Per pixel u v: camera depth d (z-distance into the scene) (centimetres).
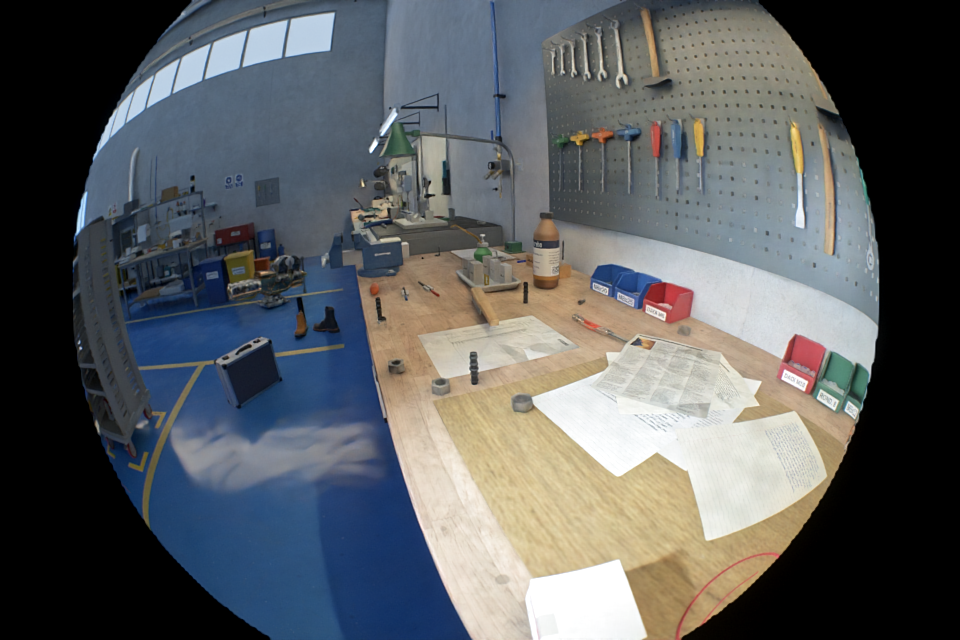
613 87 95.2
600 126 106.5
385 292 114.1
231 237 553.7
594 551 26.0
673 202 84.7
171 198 368.5
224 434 154.9
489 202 210.2
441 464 41.3
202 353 252.4
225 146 546.9
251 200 605.3
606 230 117.0
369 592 80.7
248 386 191.8
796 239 49.0
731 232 67.8
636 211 99.6
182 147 497.4
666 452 38.4
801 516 14.6
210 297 389.0
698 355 62.5
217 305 389.8
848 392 27.2
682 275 87.5
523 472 39.1
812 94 27.4
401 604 77.2
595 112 107.0
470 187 236.9
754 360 56.8
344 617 65.8
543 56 126.3
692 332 74.1
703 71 60.8
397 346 75.5
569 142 125.0
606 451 40.9
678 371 57.5
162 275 522.4
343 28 560.9
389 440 170.0
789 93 37.4
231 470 128.4
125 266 308.9
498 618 19.4
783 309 55.7
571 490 35.2
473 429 47.9
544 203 152.9
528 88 146.2
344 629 59.5
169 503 84.2
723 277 73.5
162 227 524.0
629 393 53.1
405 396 56.8
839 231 35.2
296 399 201.3
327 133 628.6
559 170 135.1
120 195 431.3
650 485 33.5
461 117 234.4
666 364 60.5
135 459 96.7
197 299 419.6
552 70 121.3
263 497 117.4
